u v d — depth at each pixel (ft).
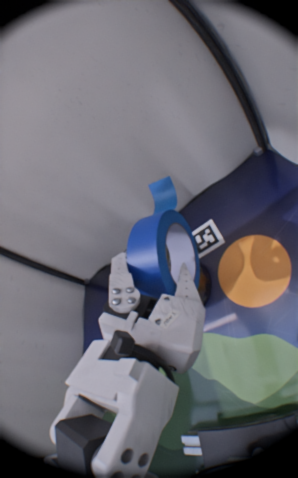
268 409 0.492
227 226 1.226
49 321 1.678
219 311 0.987
